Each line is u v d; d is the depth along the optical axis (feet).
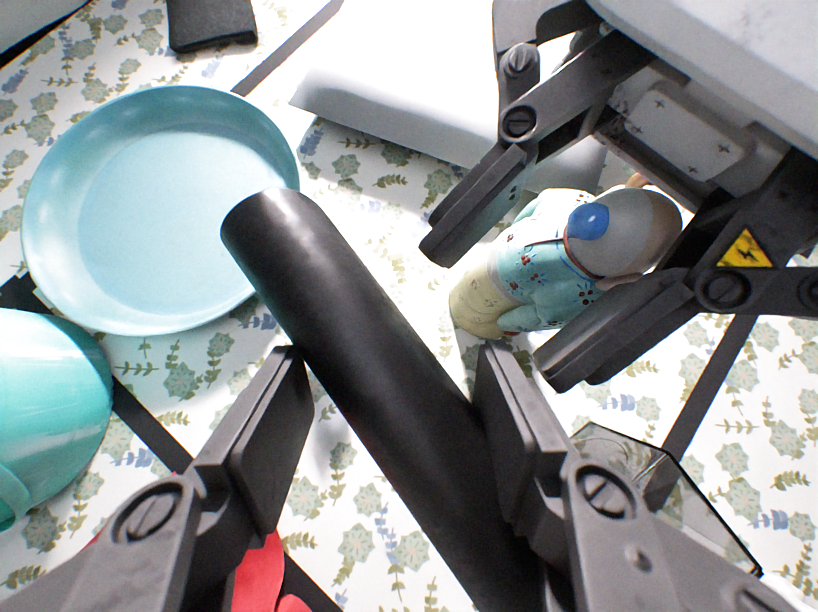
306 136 0.955
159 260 0.844
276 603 0.669
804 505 0.765
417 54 0.806
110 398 0.780
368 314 0.265
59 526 0.731
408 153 0.949
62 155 0.840
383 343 0.258
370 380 0.246
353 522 0.742
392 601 0.711
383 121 0.822
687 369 0.828
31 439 0.605
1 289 0.843
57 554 0.720
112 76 0.989
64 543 0.724
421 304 0.853
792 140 0.184
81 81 0.983
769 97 0.179
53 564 0.715
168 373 0.806
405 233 0.895
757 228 0.211
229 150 0.917
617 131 0.322
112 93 0.976
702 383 0.821
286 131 0.958
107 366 0.795
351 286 0.272
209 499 0.174
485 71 0.779
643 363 0.830
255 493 0.193
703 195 0.299
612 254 0.334
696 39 0.188
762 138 0.220
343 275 0.274
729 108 0.219
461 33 0.802
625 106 0.289
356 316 0.259
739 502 0.764
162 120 0.920
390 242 0.889
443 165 0.942
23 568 0.713
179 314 0.816
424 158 0.946
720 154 0.241
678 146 0.266
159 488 0.166
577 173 0.772
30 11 0.982
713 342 0.844
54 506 0.740
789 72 0.170
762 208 0.210
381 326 0.266
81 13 1.038
